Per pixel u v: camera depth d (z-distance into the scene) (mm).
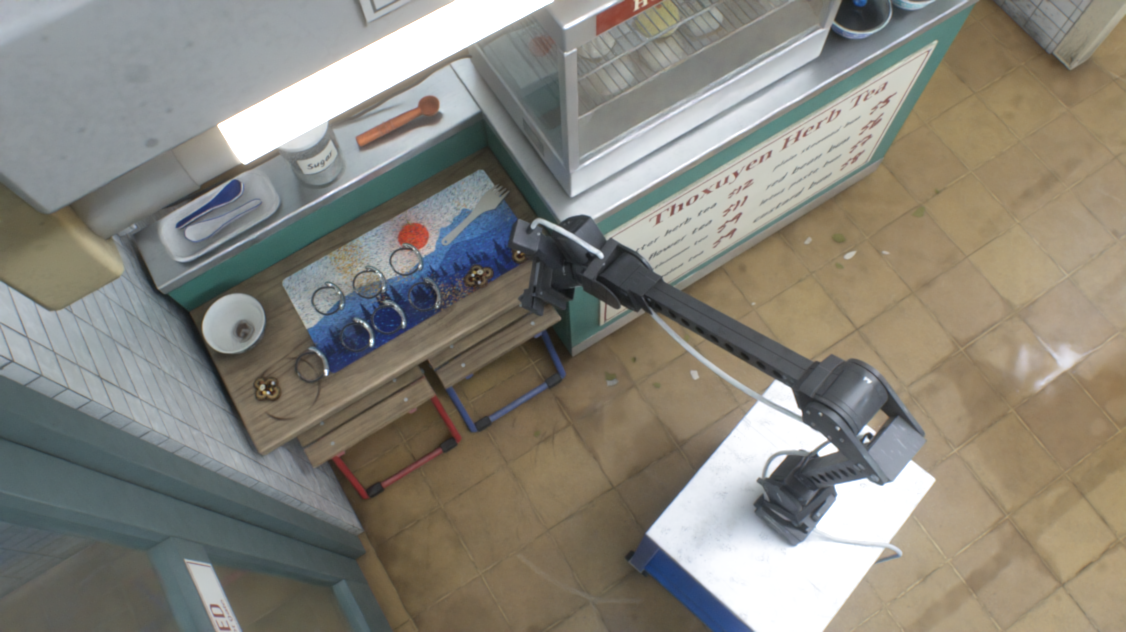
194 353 1561
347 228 1682
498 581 2131
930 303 2360
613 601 2103
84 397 969
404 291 1624
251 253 1593
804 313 2363
